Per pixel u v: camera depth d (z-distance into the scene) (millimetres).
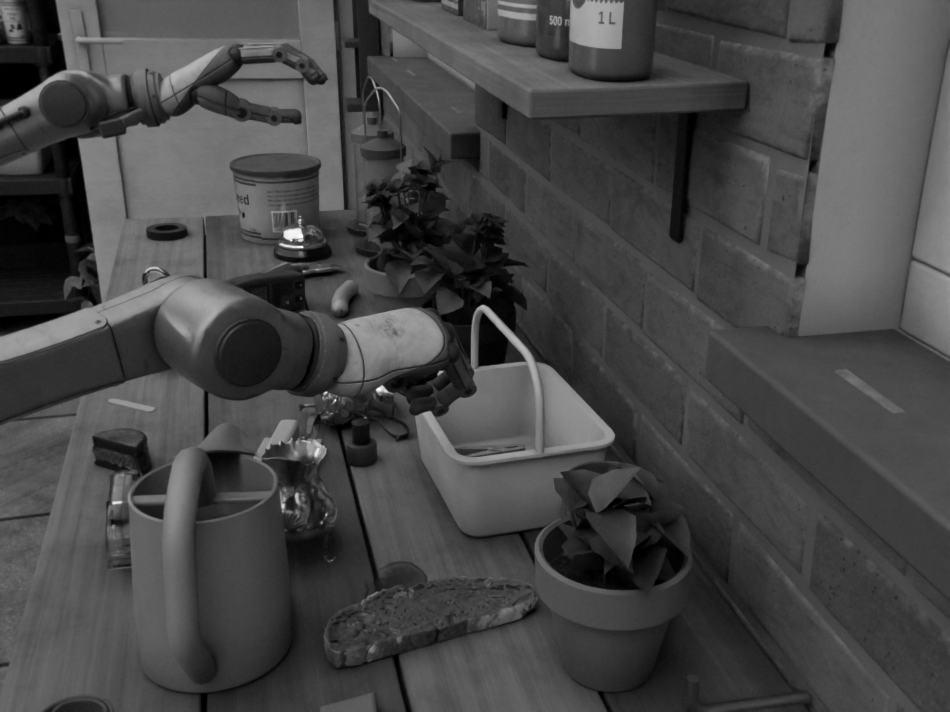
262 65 3612
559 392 1148
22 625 920
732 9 865
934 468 632
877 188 793
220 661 827
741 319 886
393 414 1290
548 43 951
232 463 918
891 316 835
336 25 3673
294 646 888
